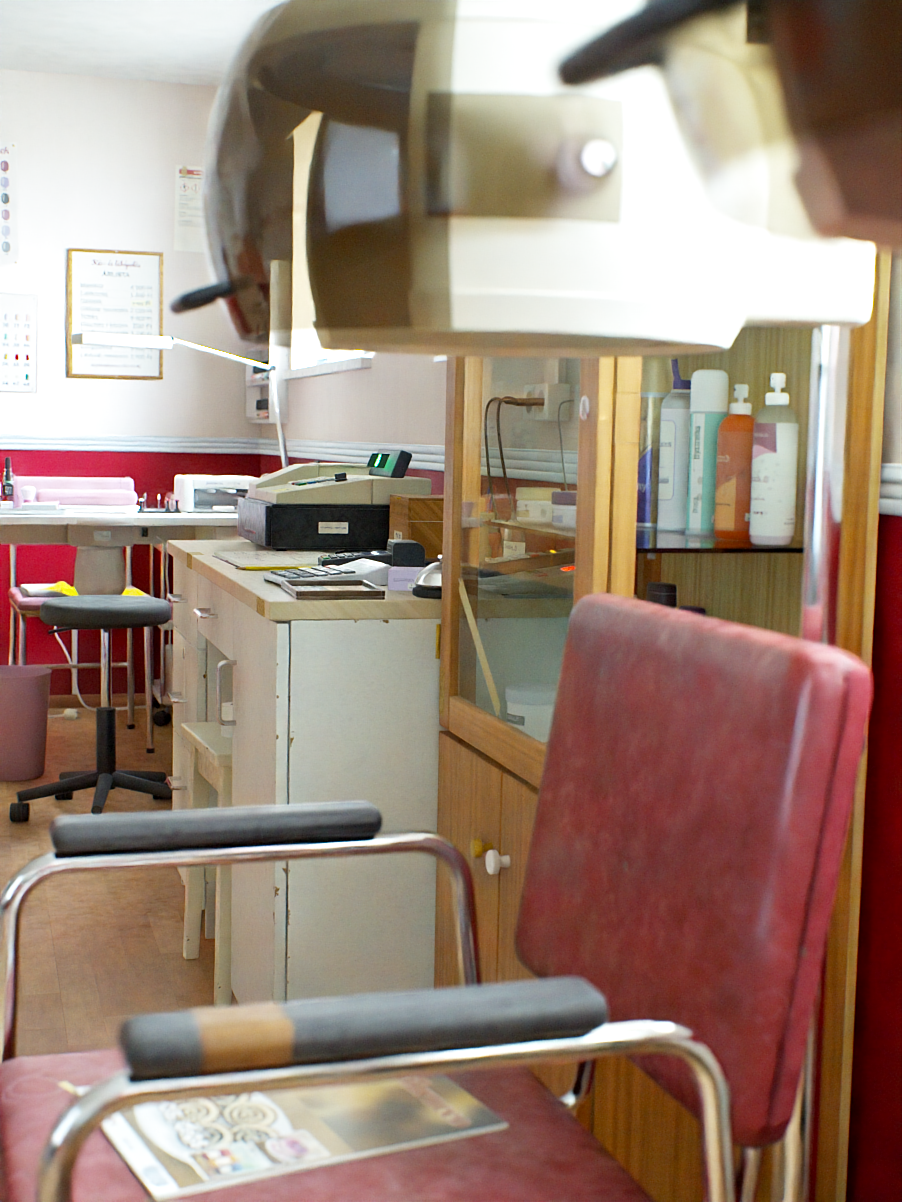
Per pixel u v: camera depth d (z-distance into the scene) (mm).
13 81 5626
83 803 4394
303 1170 1202
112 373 5815
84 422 5812
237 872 2703
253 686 2528
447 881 2322
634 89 1052
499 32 1040
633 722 1354
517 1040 1023
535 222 1041
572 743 1465
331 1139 1246
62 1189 940
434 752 2408
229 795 2823
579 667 1474
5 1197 1173
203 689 3193
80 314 5763
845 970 1899
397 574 2511
